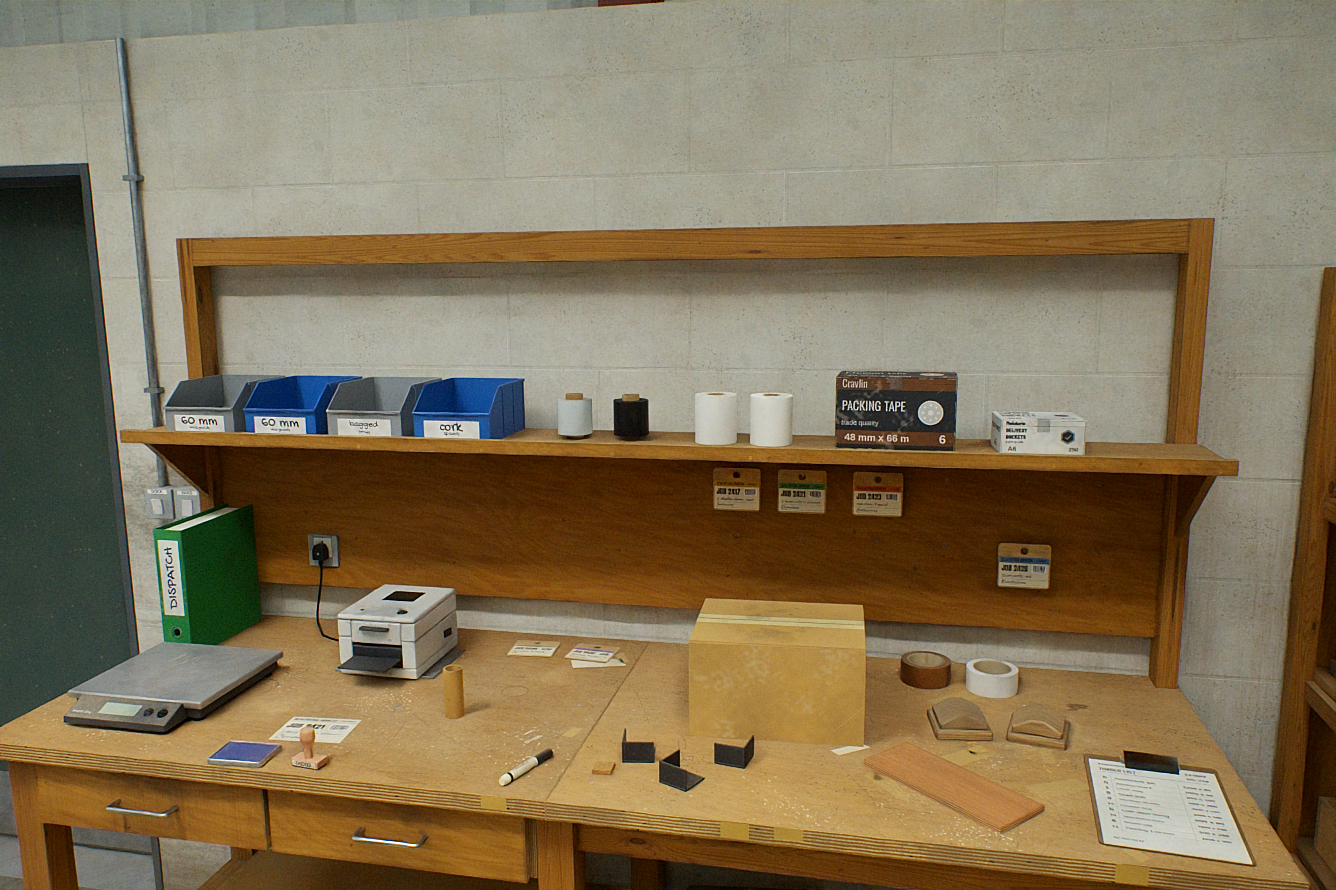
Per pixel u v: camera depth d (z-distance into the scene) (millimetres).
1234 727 2326
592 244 2368
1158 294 2206
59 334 3012
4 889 3114
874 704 2194
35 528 3151
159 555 2466
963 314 2301
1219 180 2144
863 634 2041
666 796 1825
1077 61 2163
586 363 2513
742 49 2307
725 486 2413
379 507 2649
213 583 2566
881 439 2131
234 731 2102
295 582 2742
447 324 2575
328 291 2630
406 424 2329
